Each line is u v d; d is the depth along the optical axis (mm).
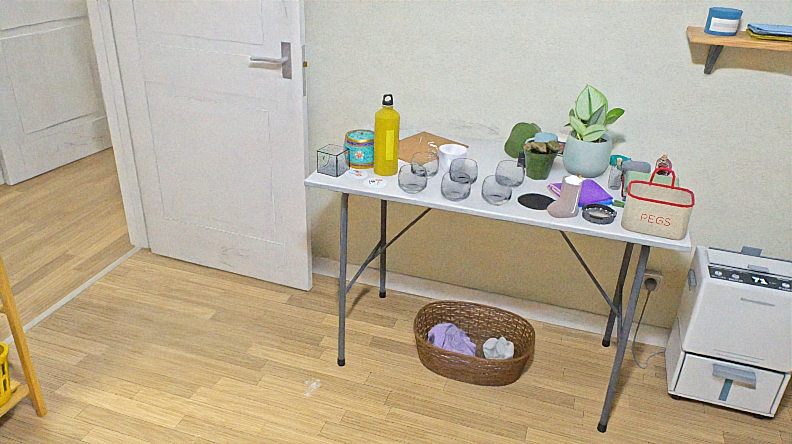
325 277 2923
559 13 2138
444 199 1920
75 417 2117
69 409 2148
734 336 2084
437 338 2440
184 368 2347
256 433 2080
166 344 2465
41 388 2232
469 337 2516
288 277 2810
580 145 2043
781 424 2192
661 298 2469
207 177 2729
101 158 4079
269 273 2840
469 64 2309
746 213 2228
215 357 2407
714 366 2136
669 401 2275
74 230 3237
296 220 2657
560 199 1830
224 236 2840
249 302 2730
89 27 3889
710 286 2036
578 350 2513
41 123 3744
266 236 2762
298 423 2125
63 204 3490
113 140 2872
